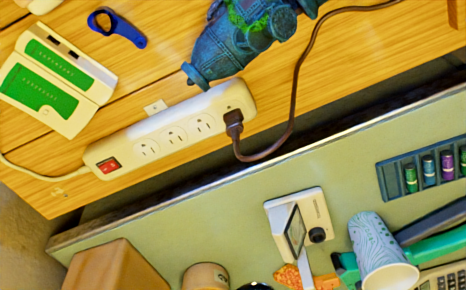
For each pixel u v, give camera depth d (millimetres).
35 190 525
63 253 583
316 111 574
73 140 478
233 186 521
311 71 442
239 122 405
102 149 454
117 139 452
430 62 541
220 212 551
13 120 454
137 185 643
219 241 592
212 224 566
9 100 409
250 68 434
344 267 611
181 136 447
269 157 508
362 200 557
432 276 669
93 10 382
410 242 578
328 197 548
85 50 407
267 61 430
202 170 591
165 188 599
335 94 464
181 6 386
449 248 590
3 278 512
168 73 431
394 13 406
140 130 444
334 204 558
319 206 536
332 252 631
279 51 424
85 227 579
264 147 564
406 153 503
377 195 553
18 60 382
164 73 430
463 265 660
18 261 545
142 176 523
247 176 512
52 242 589
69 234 584
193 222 560
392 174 523
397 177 525
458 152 507
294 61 433
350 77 451
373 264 493
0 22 382
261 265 640
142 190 624
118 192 654
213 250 605
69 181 519
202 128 442
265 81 446
